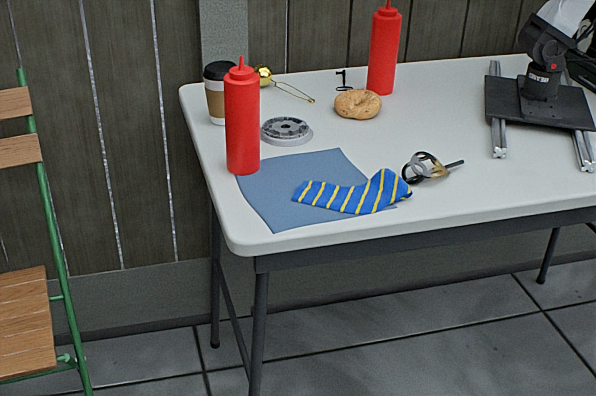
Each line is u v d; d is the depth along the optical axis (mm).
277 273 1746
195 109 1210
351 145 1069
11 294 1208
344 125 1130
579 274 1839
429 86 1259
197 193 1549
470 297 1787
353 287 1833
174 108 1402
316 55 1382
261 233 877
